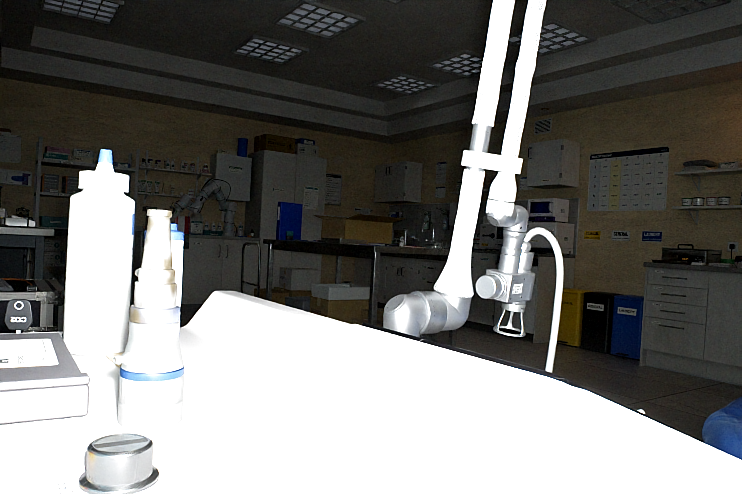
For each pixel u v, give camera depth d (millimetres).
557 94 5615
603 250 5636
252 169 7264
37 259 2686
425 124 7339
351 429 323
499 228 6082
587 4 4299
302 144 7387
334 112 7559
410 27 4993
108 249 470
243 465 263
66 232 5249
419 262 7135
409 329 665
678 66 4599
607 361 4826
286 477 252
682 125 5009
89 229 464
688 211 4942
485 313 6156
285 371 431
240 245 6803
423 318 676
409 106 7245
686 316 4388
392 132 7943
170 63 6107
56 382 302
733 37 4234
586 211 5817
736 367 4124
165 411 305
